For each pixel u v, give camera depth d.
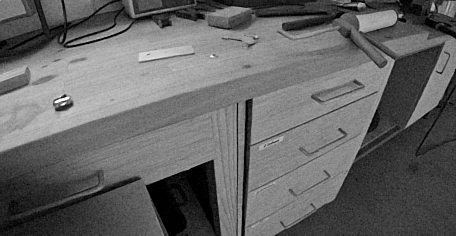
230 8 0.586
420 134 1.554
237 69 0.367
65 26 0.490
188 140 0.420
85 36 0.542
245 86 0.360
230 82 0.341
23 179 0.294
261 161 0.576
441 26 0.964
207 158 0.472
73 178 0.341
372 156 1.405
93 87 0.334
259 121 0.488
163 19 0.563
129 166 0.386
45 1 0.647
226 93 0.349
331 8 0.743
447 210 1.055
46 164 0.262
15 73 0.348
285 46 0.446
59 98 0.301
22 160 0.242
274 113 0.498
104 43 0.492
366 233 1.012
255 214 0.736
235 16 0.535
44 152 0.253
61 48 0.489
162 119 0.318
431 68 1.128
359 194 1.190
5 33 0.624
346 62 0.457
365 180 1.262
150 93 0.315
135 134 0.309
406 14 1.220
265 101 0.464
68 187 0.344
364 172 1.308
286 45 0.450
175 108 0.319
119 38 0.513
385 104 1.468
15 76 0.339
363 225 1.046
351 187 1.230
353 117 0.706
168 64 0.387
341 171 0.927
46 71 0.392
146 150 0.386
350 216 1.091
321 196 0.975
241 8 0.585
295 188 0.776
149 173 0.417
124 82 0.342
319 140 0.670
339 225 1.057
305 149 0.656
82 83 0.346
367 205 1.133
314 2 0.814
